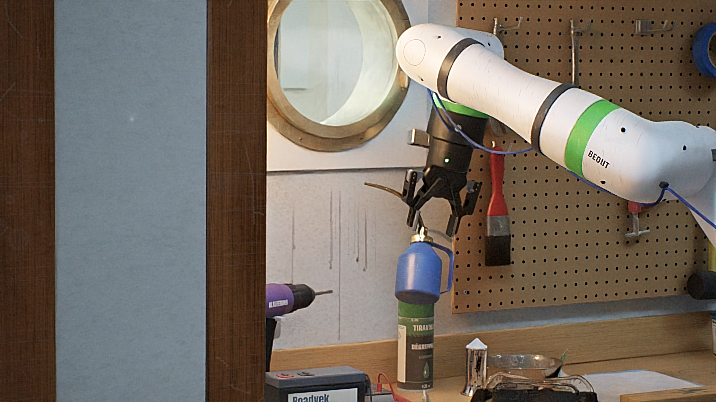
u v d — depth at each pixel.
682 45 3.485
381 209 3.173
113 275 0.736
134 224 0.739
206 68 0.751
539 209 3.331
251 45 0.760
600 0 3.369
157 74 0.739
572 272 3.384
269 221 3.054
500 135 3.238
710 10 3.517
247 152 0.763
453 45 2.846
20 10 0.702
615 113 2.682
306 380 2.746
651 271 3.489
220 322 0.762
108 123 0.729
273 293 2.850
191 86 0.748
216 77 0.752
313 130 3.050
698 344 3.579
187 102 0.747
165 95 0.742
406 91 3.165
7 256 0.707
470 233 3.252
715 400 3.010
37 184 0.711
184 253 0.752
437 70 2.847
